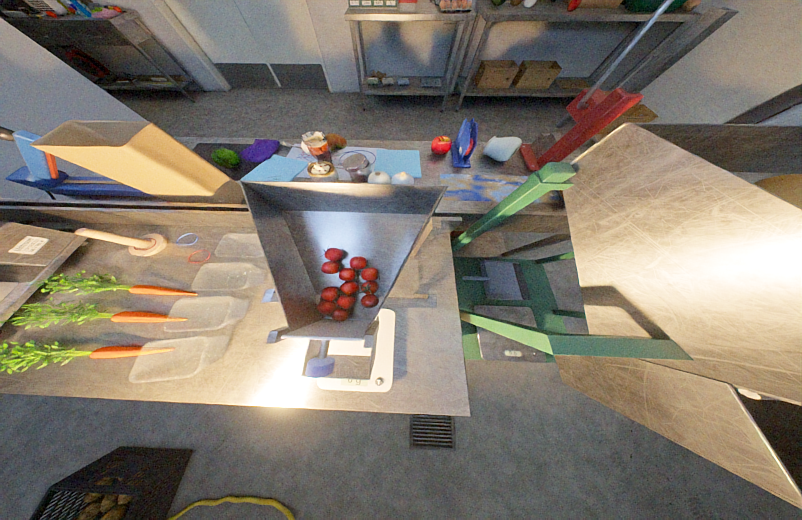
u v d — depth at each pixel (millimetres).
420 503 787
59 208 475
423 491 803
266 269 493
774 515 766
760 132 185
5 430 904
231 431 898
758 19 1224
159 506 746
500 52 2044
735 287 167
